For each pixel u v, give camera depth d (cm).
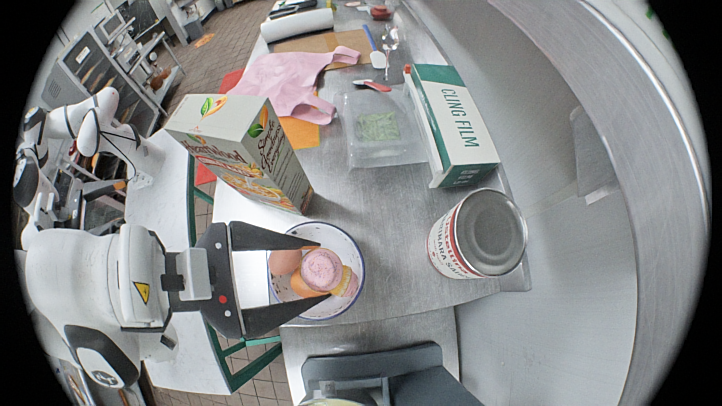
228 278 18.3
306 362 62.5
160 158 58.3
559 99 25.0
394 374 61.0
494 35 35.9
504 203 34.7
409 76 54.0
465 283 46.7
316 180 55.0
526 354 35.5
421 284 46.9
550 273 32.4
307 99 55.6
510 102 39.3
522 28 5.2
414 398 42.7
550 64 24.0
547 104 28.4
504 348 45.4
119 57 83.3
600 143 7.7
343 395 43.3
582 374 16.4
